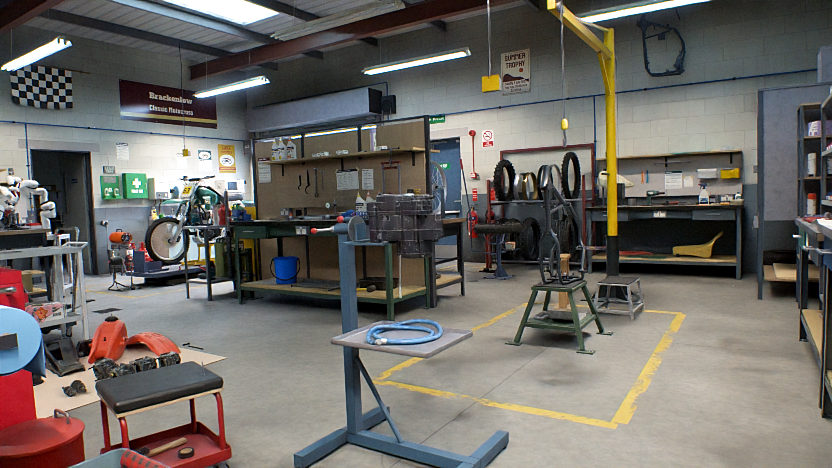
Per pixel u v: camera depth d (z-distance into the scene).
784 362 3.147
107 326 3.744
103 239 8.845
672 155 6.850
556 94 7.785
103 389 1.906
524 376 3.129
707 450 2.123
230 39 9.072
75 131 8.439
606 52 4.988
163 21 8.007
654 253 7.224
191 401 2.241
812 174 4.464
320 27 5.990
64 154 11.483
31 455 1.506
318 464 2.149
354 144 5.579
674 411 2.527
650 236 7.236
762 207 4.915
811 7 6.042
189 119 10.207
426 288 5.141
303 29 6.037
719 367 3.123
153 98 9.571
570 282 3.845
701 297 5.202
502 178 8.286
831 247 2.067
